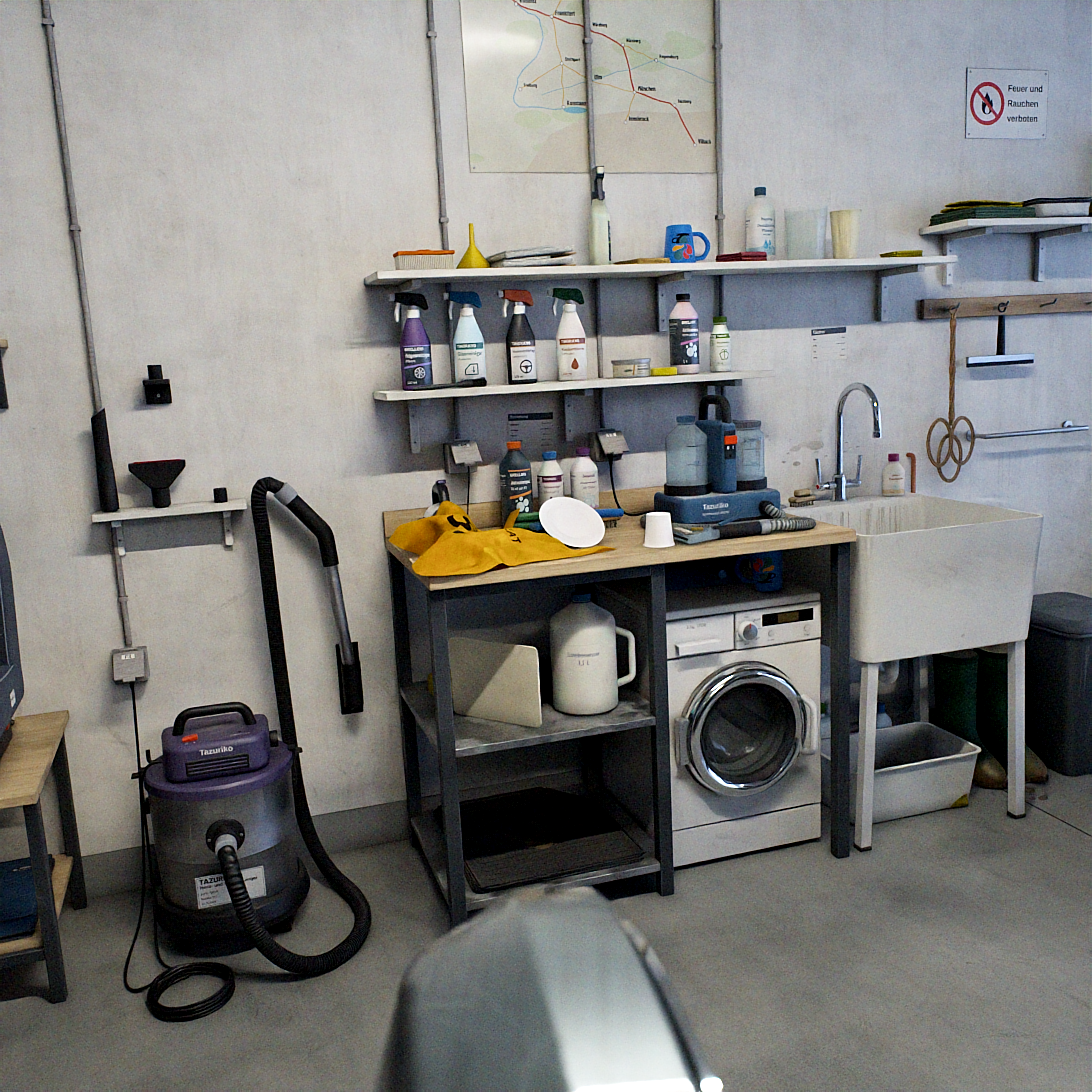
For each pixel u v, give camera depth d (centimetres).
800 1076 196.7
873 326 321.1
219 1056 210.9
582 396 296.2
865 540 263.1
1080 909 248.4
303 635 282.9
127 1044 216.2
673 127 291.4
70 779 268.3
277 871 250.4
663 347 301.3
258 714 258.0
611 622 257.6
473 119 274.5
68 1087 204.2
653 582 248.2
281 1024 220.0
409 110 269.6
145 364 260.2
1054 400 346.2
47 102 244.9
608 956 28.6
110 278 254.8
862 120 308.9
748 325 308.3
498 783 307.5
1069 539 357.4
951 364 324.6
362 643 288.2
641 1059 24.6
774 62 297.7
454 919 246.4
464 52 271.2
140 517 256.6
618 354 297.5
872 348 322.2
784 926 247.1
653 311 298.6
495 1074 25.0
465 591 234.4
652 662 252.5
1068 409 348.5
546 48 277.4
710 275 302.1
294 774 261.4
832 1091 192.4
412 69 268.3
